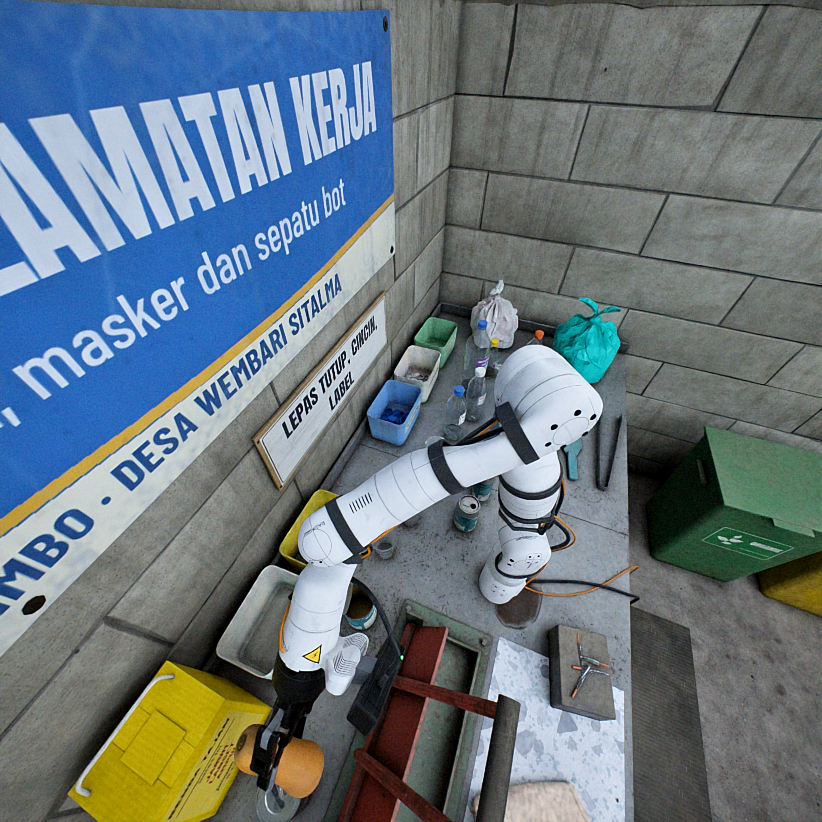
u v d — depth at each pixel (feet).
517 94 3.787
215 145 1.488
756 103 3.227
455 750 2.259
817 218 3.585
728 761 4.200
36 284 1.098
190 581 2.161
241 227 1.731
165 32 1.217
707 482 4.745
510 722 1.380
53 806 1.714
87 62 1.056
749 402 5.120
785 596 5.214
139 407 1.524
